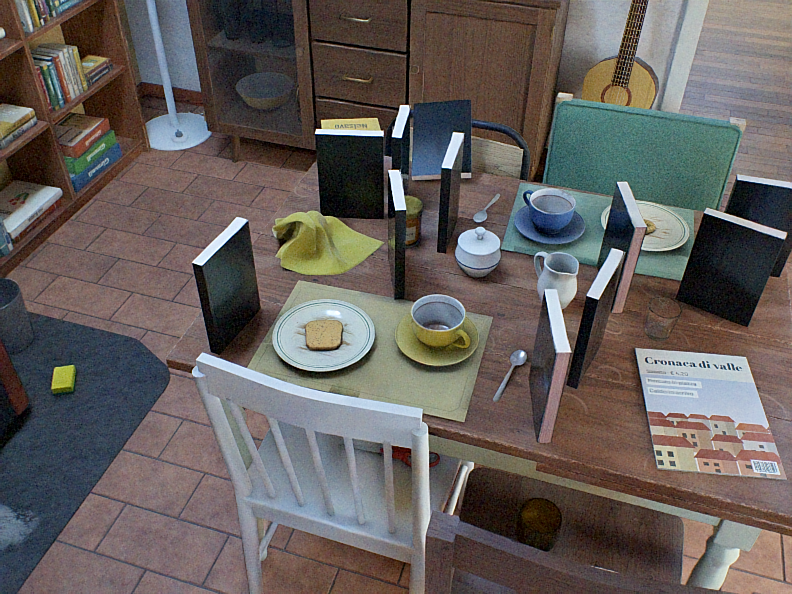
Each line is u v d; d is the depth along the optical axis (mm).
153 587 1867
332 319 1466
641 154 1827
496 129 1890
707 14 4645
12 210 2828
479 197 1806
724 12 4671
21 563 1905
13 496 2050
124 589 1862
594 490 1352
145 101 3737
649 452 1256
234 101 3330
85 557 1924
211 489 2078
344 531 1484
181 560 1920
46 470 2113
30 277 2735
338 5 2673
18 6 2564
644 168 1844
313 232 1585
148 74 3694
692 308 1521
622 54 2763
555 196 1699
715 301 1490
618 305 1496
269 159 3348
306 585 1874
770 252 1370
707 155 1782
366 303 1516
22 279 2726
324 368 1359
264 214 3039
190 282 2724
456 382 1360
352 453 1264
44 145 2845
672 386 1360
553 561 892
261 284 1562
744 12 4675
